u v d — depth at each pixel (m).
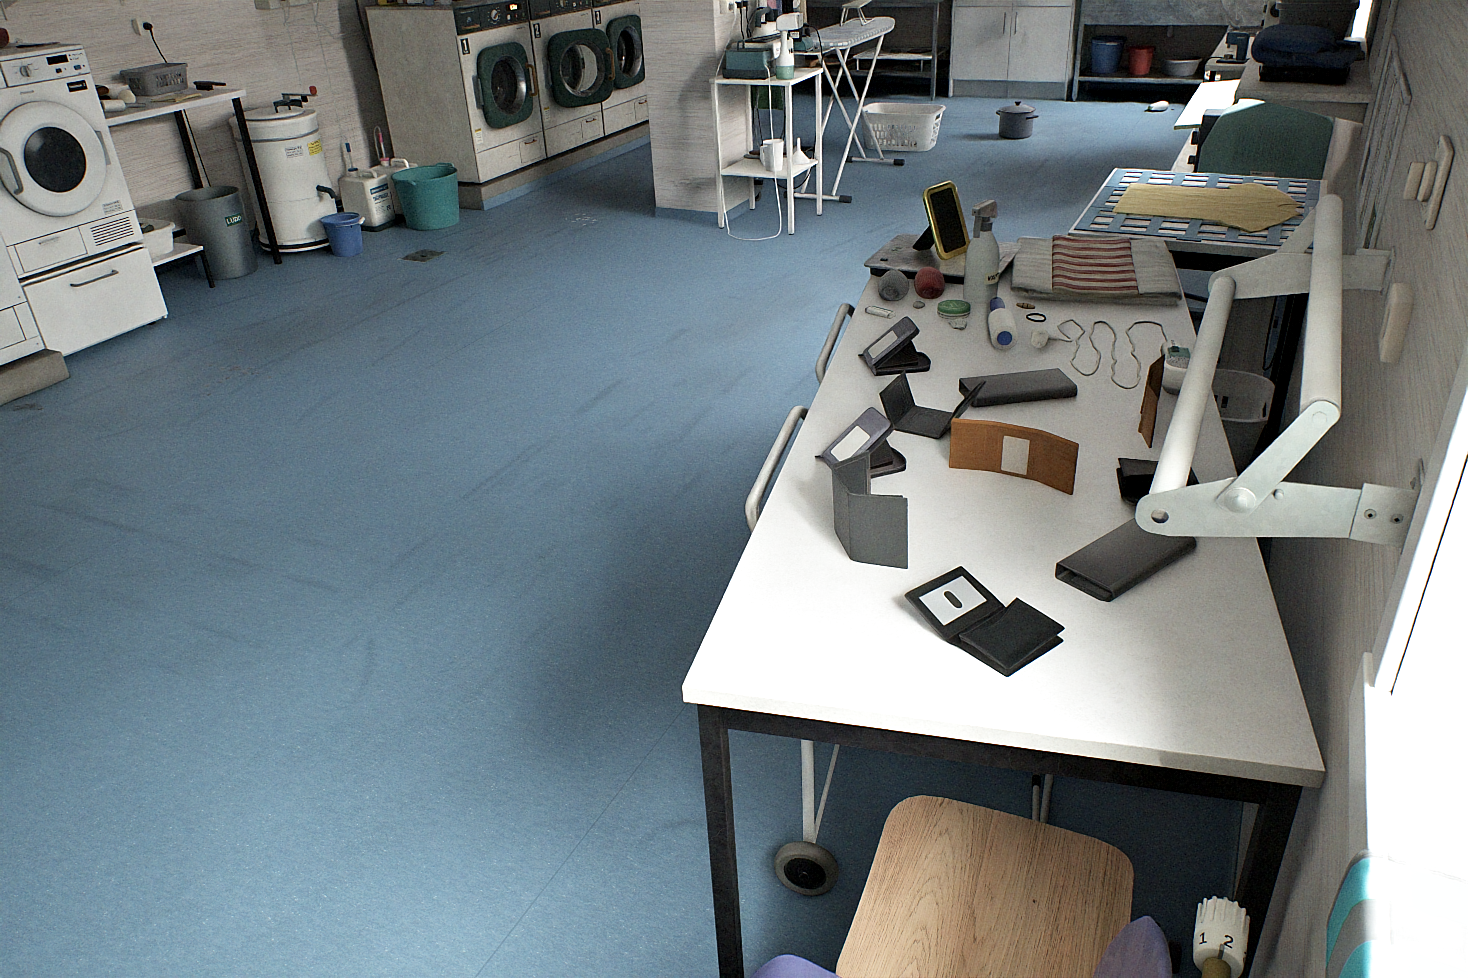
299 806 2.326
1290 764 1.129
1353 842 0.790
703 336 4.652
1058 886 1.560
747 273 5.379
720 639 1.360
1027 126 7.750
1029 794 2.263
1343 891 0.738
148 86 5.350
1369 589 1.089
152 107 5.072
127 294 4.901
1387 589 0.985
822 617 1.391
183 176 5.841
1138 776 1.203
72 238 4.636
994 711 1.221
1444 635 0.826
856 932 1.524
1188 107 3.778
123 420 4.148
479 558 3.168
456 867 2.161
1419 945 0.665
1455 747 0.812
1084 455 1.743
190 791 2.381
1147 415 1.763
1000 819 1.667
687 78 5.883
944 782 2.304
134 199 5.614
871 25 6.641
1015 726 1.198
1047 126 8.135
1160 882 2.053
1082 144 7.554
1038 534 1.542
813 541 1.552
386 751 2.465
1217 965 1.014
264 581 3.111
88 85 4.583
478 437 3.879
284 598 3.030
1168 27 8.632
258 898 2.115
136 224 4.888
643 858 2.160
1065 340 2.150
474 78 6.398
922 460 1.752
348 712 2.590
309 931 2.041
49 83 4.438
